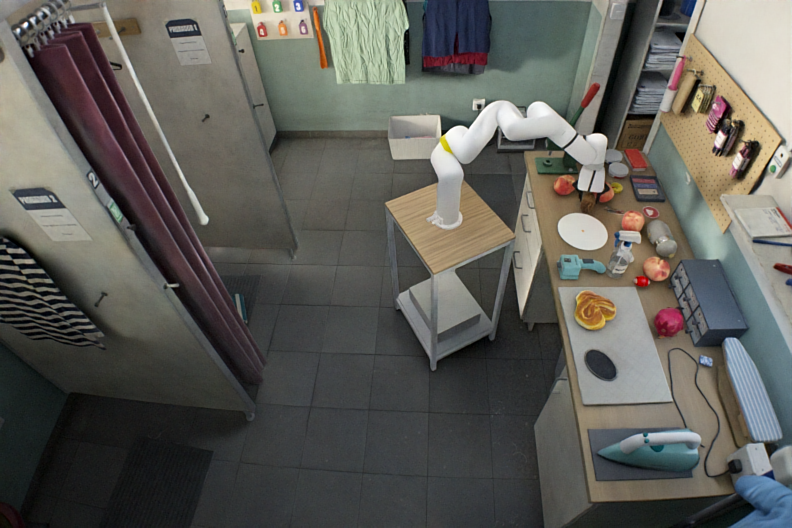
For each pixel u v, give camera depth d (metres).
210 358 1.756
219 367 1.806
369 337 2.547
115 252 1.290
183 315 1.538
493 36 3.156
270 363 2.465
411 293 2.458
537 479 1.994
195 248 1.566
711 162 1.605
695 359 1.445
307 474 2.060
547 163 2.118
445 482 2.010
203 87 2.060
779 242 1.158
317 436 2.183
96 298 1.494
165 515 1.927
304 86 3.539
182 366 1.837
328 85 3.520
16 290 1.408
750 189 1.379
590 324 1.514
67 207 1.159
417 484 2.010
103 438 2.186
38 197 1.136
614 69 3.263
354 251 2.986
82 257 1.323
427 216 1.965
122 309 1.532
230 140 2.276
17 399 1.938
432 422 2.206
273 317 2.668
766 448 1.219
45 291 1.398
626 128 3.265
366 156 3.673
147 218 1.306
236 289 2.811
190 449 2.142
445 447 2.120
